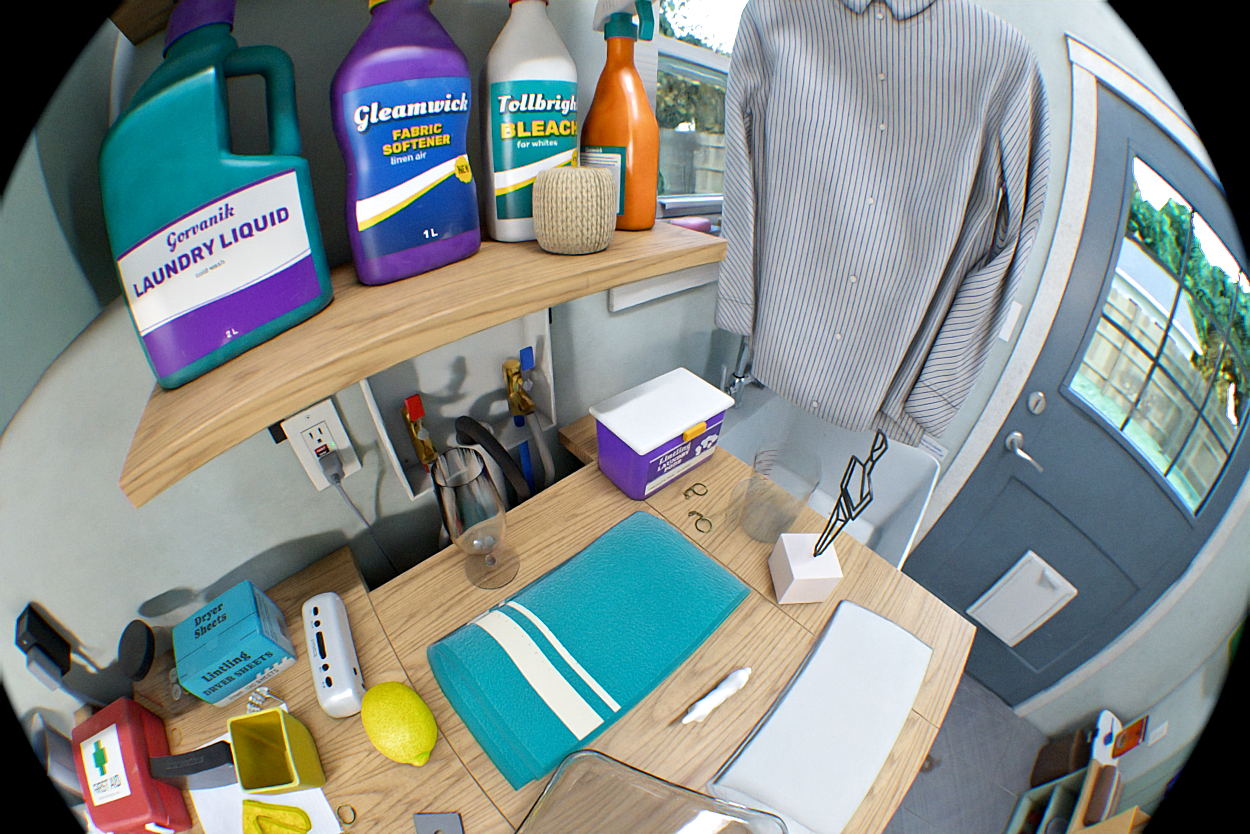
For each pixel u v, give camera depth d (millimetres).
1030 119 184
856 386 564
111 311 156
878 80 318
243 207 149
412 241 258
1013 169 236
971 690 1038
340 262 339
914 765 279
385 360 211
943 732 941
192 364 168
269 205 164
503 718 341
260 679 321
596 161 346
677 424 547
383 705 295
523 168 294
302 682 345
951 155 303
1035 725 780
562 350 631
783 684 388
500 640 408
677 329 809
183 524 302
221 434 152
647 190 348
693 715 344
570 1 299
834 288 534
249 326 191
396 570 580
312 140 244
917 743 299
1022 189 239
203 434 143
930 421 479
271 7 112
